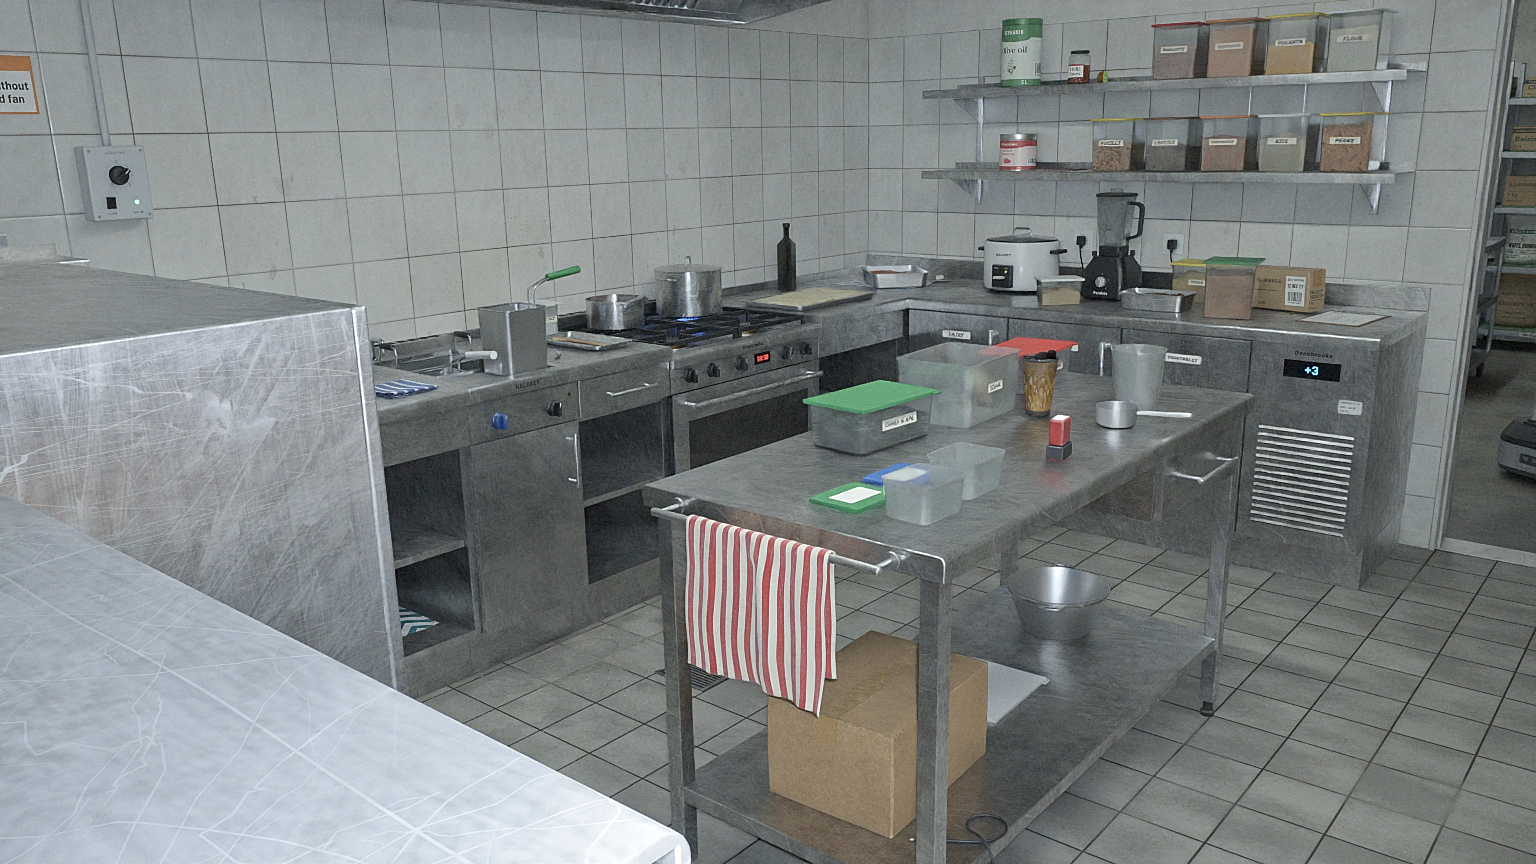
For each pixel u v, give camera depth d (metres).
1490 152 4.040
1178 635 3.137
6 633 0.157
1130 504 2.651
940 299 4.762
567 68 4.176
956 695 2.397
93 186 2.988
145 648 0.151
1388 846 2.593
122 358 0.749
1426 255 4.198
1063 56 4.915
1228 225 4.623
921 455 2.464
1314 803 2.763
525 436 3.417
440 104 3.803
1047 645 3.091
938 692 1.956
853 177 5.583
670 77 4.569
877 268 5.400
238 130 3.316
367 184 3.647
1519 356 7.969
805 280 5.387
